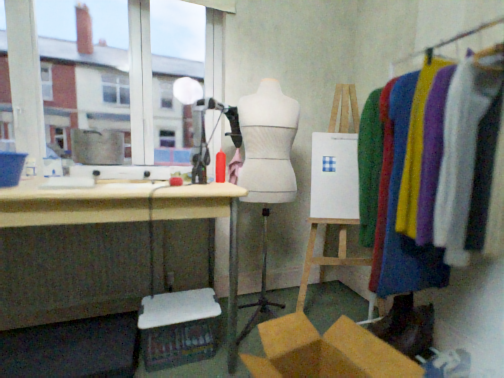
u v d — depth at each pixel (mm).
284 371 1081
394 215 1144
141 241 1698
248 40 1868
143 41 1768
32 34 1566
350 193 1714
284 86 2004
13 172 982
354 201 1713
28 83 1578
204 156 1330
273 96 1478
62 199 936
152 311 1349
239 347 1486
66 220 983
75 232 1560
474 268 1347
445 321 1492
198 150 1344
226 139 1900
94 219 1015
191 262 1922
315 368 1173
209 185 1319
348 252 2280
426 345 1291
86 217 1004
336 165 1716
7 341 1301
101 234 1609
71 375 1113
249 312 1831
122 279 1682
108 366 1167
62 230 1538
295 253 2220
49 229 1518
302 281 1694
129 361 1200
